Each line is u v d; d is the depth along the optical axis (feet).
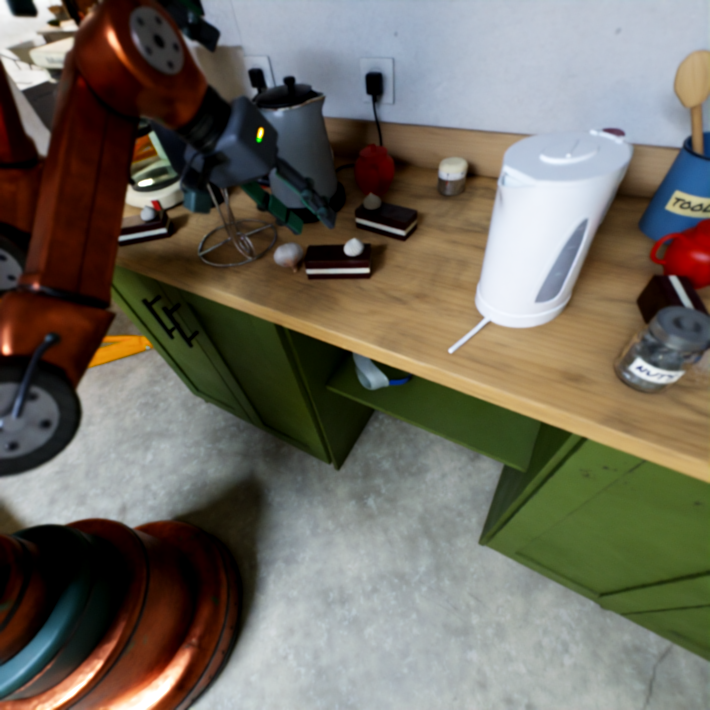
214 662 3.203
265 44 2.908
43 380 1.017
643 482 1.711
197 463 4.794
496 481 4.239
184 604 3.070
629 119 2.172
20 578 2.013
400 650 3.387
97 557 2.464
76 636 2.203
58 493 4.743
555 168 1.288
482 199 2.568
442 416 2.945
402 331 1.878
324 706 3.206
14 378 0.969
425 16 2.289
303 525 4.167
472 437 2.806
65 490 4.758
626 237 2.146
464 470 4.358
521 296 1.656
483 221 2.402
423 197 2.671
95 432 5.275
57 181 1.071
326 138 2.377
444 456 4.491
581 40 2.031
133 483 4.716
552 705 3.058
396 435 4.735
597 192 1.273
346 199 2.773
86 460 5.003
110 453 5.030
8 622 1.933
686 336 1.290
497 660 3.271
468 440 2.795
